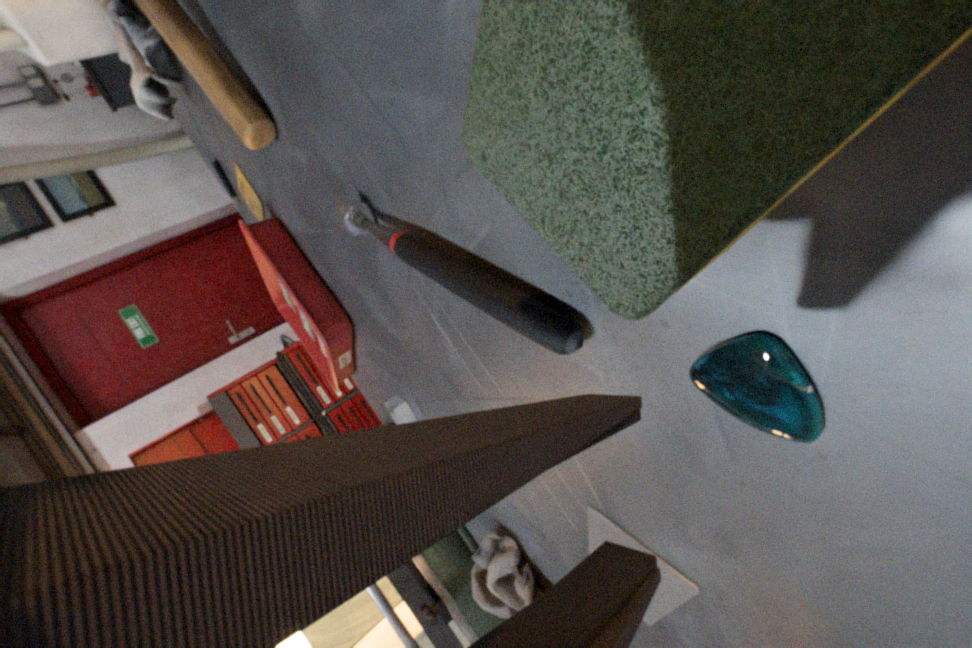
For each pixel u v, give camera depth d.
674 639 0.268
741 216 0.067
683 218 0.075
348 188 0.293
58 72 2.962
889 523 0.113
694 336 0.131
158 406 2.729
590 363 0.181
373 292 0.382
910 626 0.126
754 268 0.105
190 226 3.126
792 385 0.108
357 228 0.274
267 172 0.454
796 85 0.054
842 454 0.113
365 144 0.237
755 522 0.154
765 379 0.111
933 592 0.114
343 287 0.463
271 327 3.247
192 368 3.006
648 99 0.069
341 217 0.269
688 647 0.258
